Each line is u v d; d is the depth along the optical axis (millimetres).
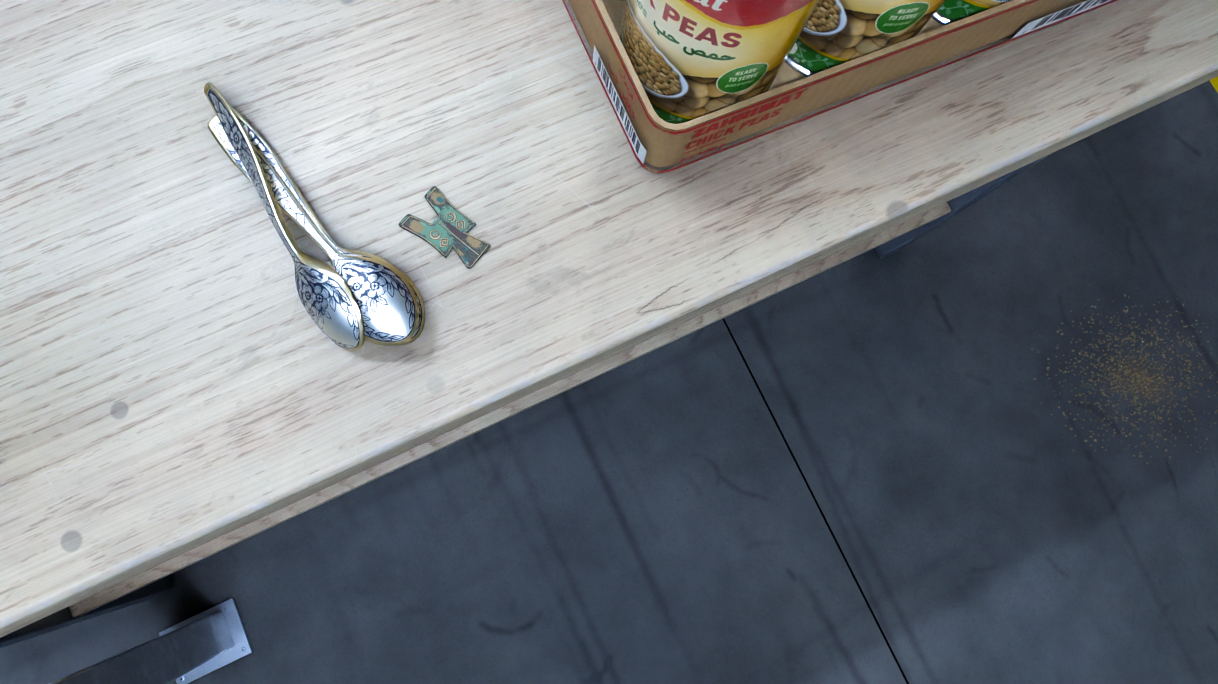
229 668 1093
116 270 304
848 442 1219
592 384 1211
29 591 278
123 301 301
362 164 319
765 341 1244
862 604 1169
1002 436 1237
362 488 1156
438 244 313
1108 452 1243
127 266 304
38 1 325
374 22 333
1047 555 1202
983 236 1307
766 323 1250
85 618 925
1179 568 1211
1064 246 1313
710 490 1189
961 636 1168
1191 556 1216
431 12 336
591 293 314
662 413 1209
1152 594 1200
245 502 289
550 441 1189
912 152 337
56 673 1076
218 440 293
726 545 1174
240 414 295
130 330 299
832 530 1189
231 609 1105
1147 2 362
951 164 337
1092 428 1249
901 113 341
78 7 326
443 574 1139
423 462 1170
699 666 1135
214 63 324
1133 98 350
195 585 1113
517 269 314
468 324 308
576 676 1121
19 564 279
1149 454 1247
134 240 307
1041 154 362
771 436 1213
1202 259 1325
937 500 1209
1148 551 1214
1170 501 1233
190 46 325
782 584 1167
